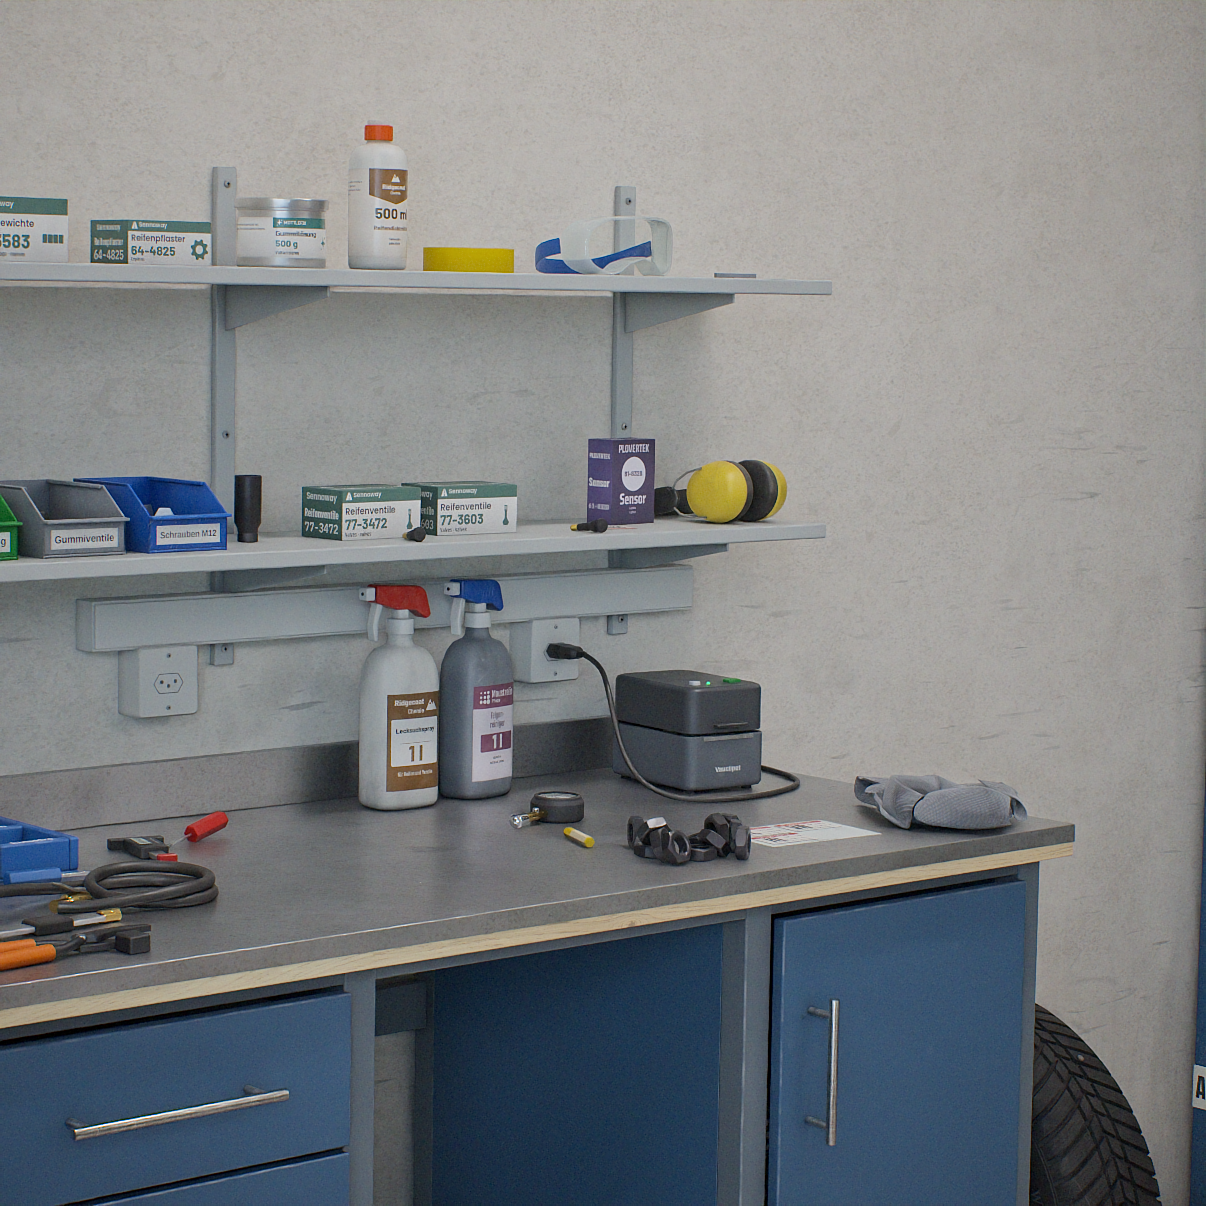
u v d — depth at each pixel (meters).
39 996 2.850
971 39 4.556
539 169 4.038
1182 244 4.916
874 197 4.450
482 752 3.889
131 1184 2.958
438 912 3.192
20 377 3.559
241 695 3.799
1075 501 4.798
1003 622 4.711
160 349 3.680
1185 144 4.899
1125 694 4.917
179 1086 2.985
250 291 3.677
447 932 3.163
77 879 3.333
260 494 3.623
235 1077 3.028
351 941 3.083
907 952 3.650
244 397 3.765
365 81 3.843
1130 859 4.961
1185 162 4.903
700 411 4.262
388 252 3.689
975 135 4.579
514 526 3.841
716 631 4.318
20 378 3.559
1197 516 4.999
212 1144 3.016
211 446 3.734
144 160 3.644
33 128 3.543
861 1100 3.620
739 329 4.298
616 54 4.108
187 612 3.689
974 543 4.653
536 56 4.019
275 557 3.520
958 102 4.549
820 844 3.628
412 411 3.935
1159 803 4.997
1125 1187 3.960
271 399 3.791
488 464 4.024
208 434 3.735
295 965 3.041
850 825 3.762
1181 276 4.921
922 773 4.621
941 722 4.639
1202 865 5.032
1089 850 4.892
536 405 4.069
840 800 3.947
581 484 4.132
